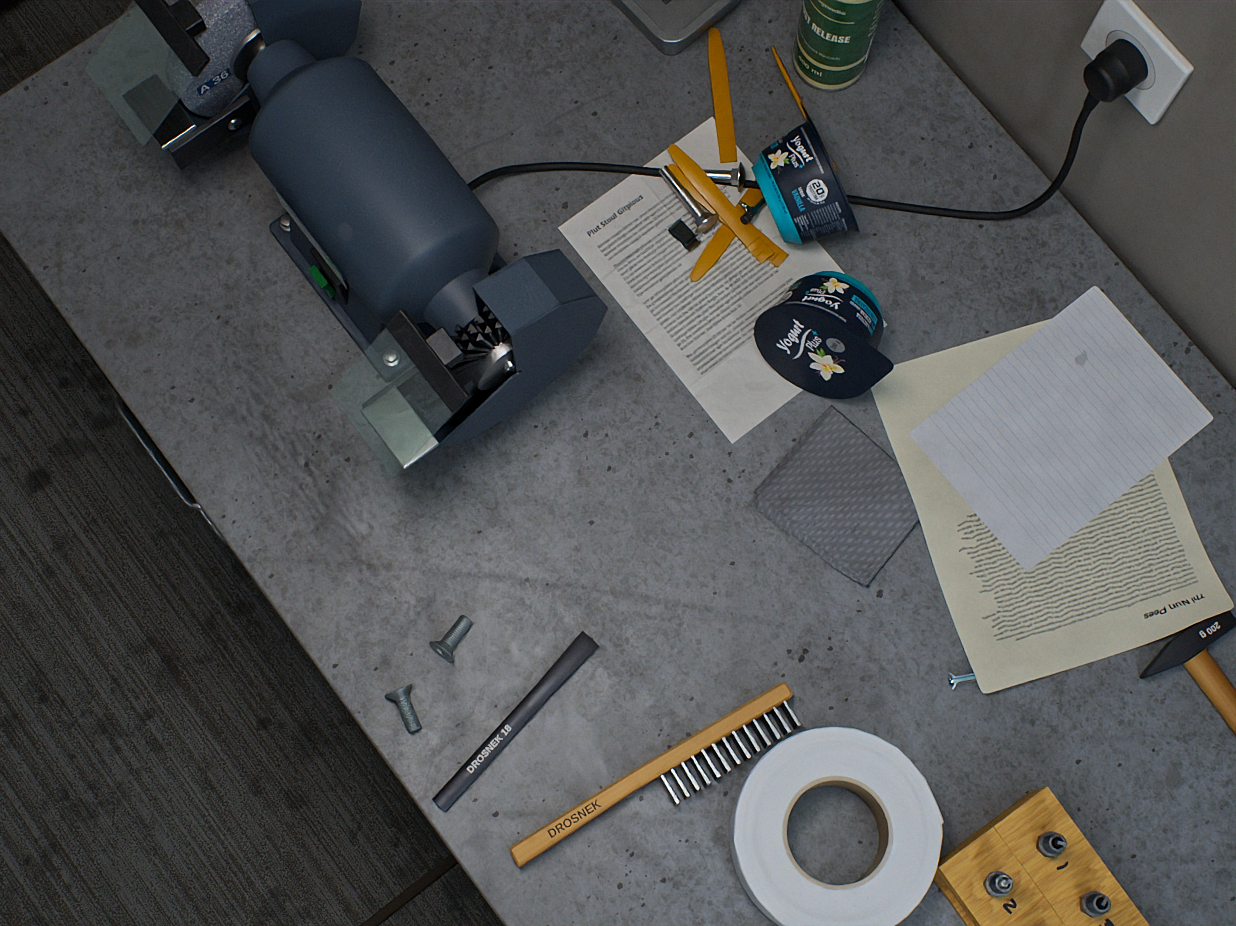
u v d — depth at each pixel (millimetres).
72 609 2297
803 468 1425
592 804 1335
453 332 1293
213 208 1479
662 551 1410
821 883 1294
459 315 1286
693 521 1417
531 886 1342
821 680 1386
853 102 1513
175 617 2297
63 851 2219
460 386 1206
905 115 1511
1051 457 1434
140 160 1489
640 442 1433
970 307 1467
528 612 1396
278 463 1423
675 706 1379
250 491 1417
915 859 1299
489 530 1412
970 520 1420
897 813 1308
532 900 1340
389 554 1406
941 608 1402
